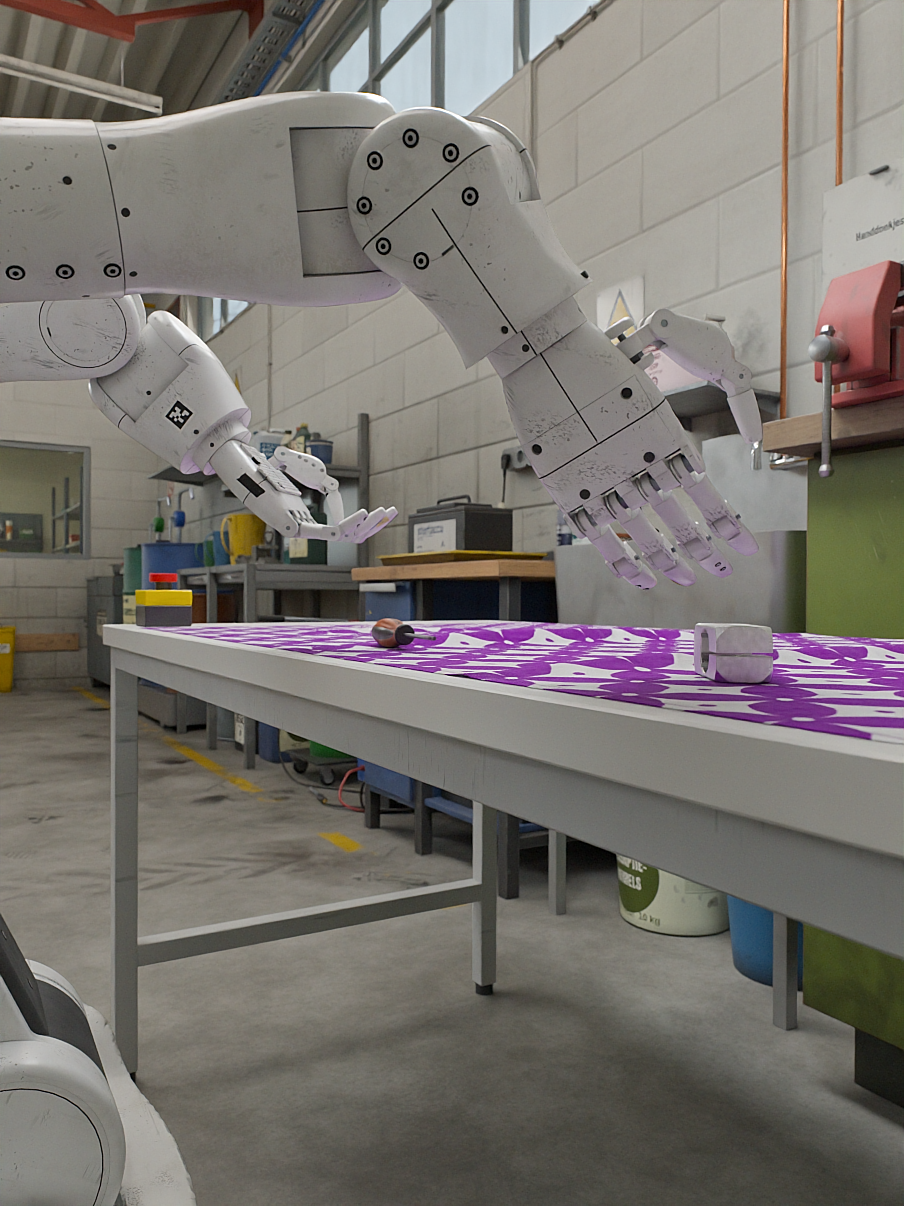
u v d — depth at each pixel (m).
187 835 2.909
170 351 0.765
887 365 1.183
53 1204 0.585
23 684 7.468
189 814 3.187
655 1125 1.324
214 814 3.189
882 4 2.011
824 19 2.139
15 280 0.421
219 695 0.919
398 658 0.681
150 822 3.073
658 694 0.437
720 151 2.416
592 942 2.023
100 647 7.084
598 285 2.847
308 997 1.740
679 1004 1.717
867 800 0.282
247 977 1.830
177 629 1.235
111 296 0.455
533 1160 1.240
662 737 0.360
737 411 0.495
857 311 1.191
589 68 2.883
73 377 0.748
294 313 5.120
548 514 3.074
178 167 0.426
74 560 7.652
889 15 1.996
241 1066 1.484
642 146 2.678
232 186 0.435
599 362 0.466
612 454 0.485
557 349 0.470
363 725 0.624
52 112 7.146
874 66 2.028
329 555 4.669
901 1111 1.362
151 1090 1.411
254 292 0.465
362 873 2.519
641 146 2.681
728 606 1.720
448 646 0.837
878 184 1.876
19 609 7.446
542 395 0.481
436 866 2.587
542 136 3.099
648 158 2.652
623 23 2.744
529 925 2.126
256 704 0.820
